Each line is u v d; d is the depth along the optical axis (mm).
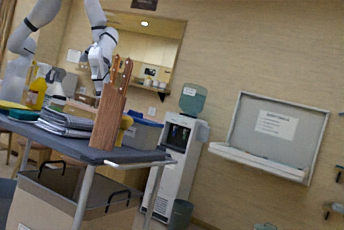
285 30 2900
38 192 1141
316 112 2724
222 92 3118
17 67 1459
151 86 3462
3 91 1462
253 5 3049
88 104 3606
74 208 1061
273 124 2872
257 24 3018
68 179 1455
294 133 2788
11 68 1455
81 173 1498
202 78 3222
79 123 1138
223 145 2790
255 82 2983
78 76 3956
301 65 2816
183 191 3007
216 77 3157
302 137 2757
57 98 1444
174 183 2891
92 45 1183
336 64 2694
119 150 1158
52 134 1118
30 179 1159
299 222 2725
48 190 1112
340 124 2646
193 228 3020
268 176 2866
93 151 1026
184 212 2689
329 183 2647
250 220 2905
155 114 3430
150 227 2774
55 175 1377
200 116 3200
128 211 1280
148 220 1385
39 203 1135
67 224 1069
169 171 2923
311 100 2758
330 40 2729
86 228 1065
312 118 2734
